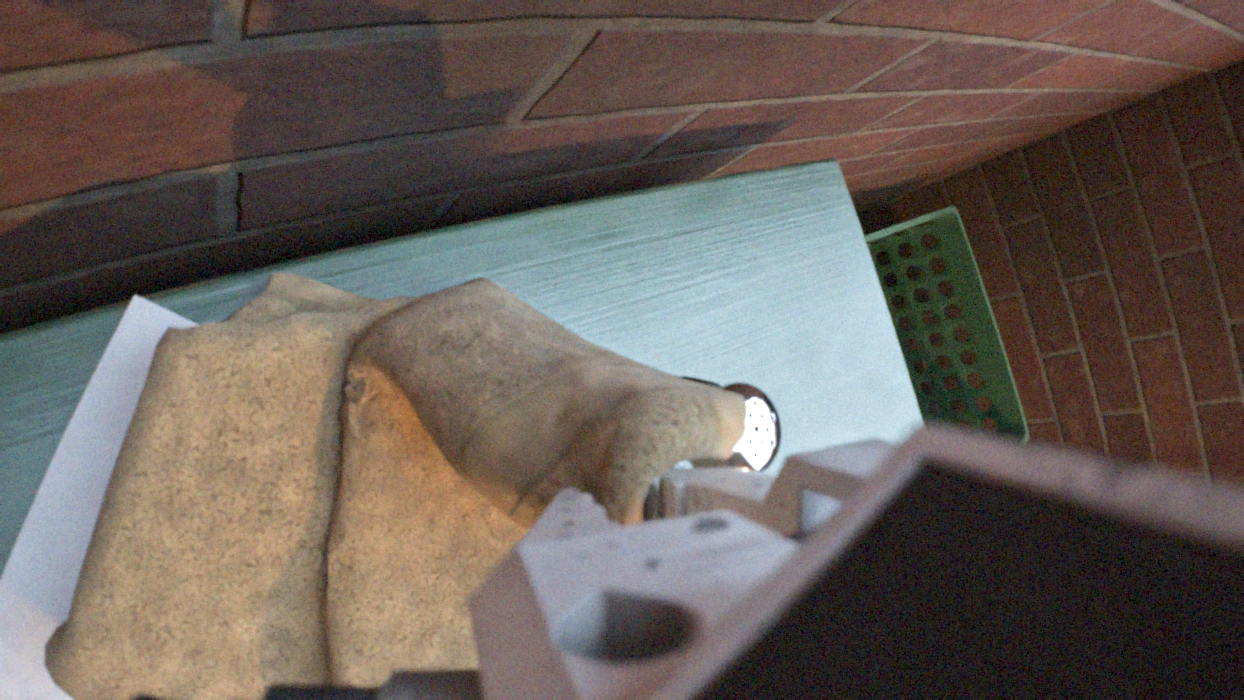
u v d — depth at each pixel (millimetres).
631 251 315
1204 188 775
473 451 164
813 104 392
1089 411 1002
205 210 243
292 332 194
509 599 66
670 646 59
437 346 182
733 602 57
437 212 362
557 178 377
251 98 180
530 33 203
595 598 61
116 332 204
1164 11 384
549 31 206
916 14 285
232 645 189
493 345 178
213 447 181
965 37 340
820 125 451
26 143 150
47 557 183
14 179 163
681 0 212
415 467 219
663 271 323
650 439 130
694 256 334
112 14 122
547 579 65
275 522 194
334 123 216
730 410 141
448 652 214
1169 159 803
